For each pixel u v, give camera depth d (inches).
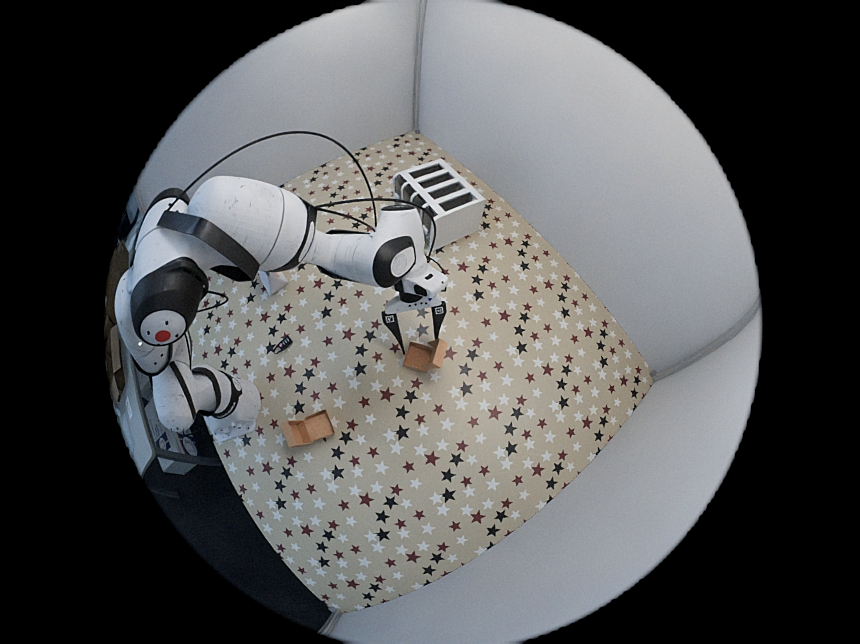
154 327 7.78
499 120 33.11
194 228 8.47
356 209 40.59
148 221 7.78
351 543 24.03
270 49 17.71
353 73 32.01
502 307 35.50
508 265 37.99
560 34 14.47
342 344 32.62
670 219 21.18
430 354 32.69
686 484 10.68
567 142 27.06
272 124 31.93
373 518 25.46
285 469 26.65
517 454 28.86
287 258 13.15
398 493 26.75
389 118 44.38
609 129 21.19
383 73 34.80
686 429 16.49
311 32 19.12
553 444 29.34
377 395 30.66
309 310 34.00
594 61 15.18
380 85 36.87
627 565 8.44
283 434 28.16
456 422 30.00
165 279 7.81
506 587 15.16
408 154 46.50
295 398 29.85
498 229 40.37
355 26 22.35
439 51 30.45
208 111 20.76
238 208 9.76
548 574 13.84
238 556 41.90
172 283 8.10
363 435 28.91
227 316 33.02
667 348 29.11
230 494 49.88
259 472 26.09
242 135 29.79
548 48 18.22
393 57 32.43
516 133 32.43
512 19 16.58
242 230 10.28
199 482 49.17
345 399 30.26
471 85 32.01
